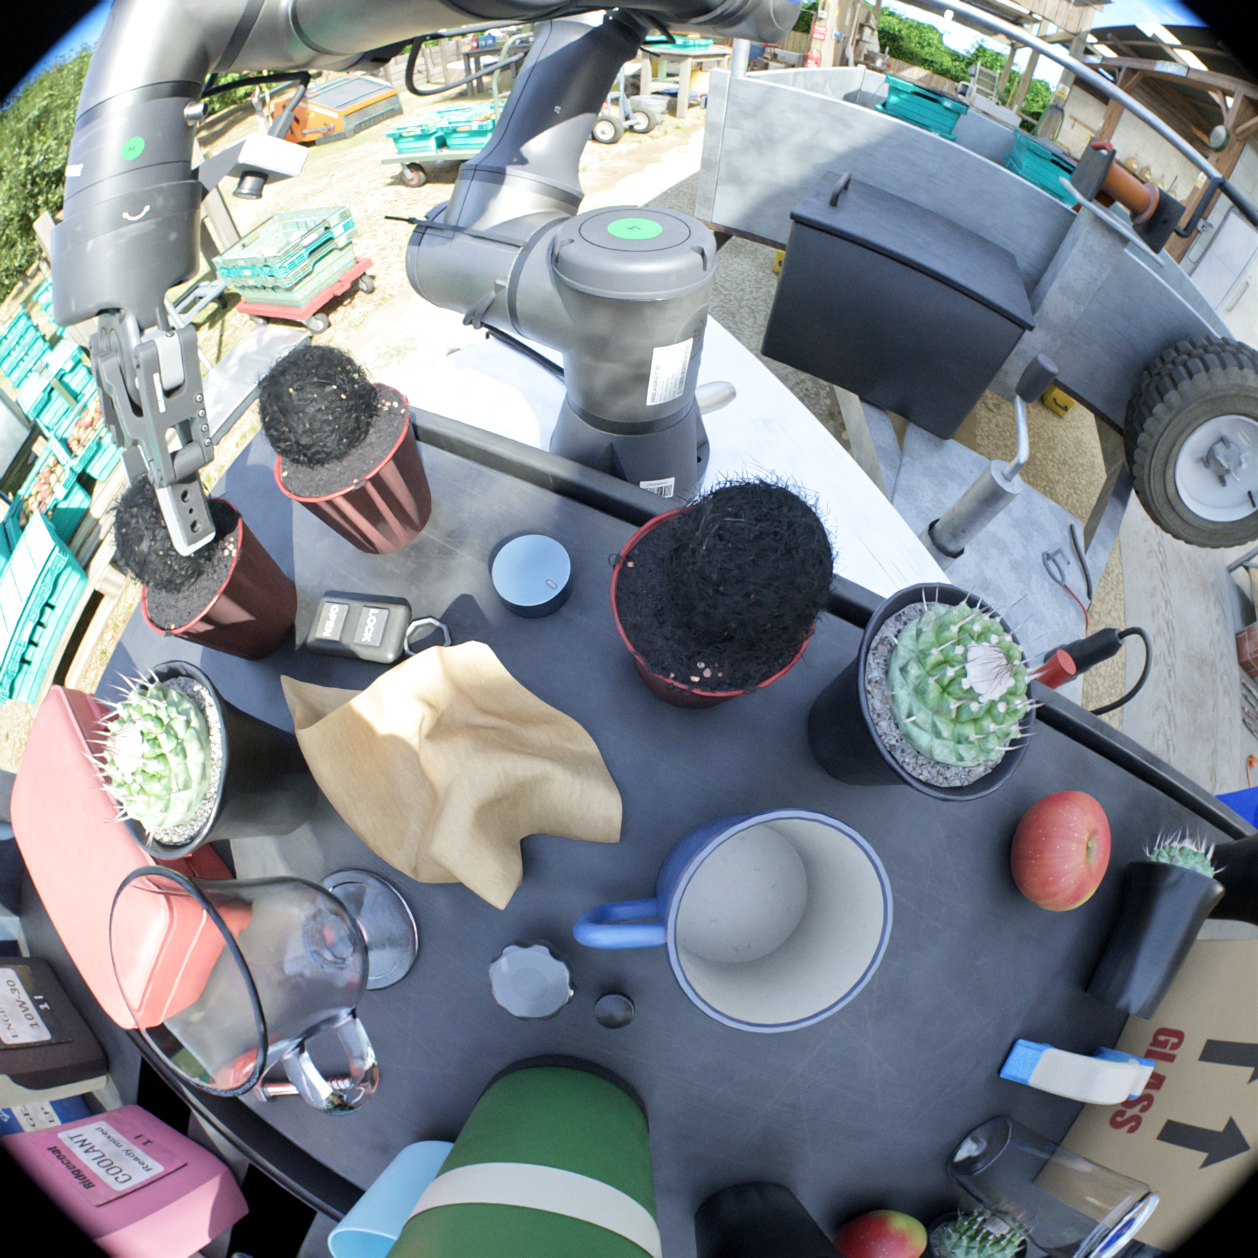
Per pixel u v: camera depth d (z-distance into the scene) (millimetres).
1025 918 215
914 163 556
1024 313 468
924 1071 182
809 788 248
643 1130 153
